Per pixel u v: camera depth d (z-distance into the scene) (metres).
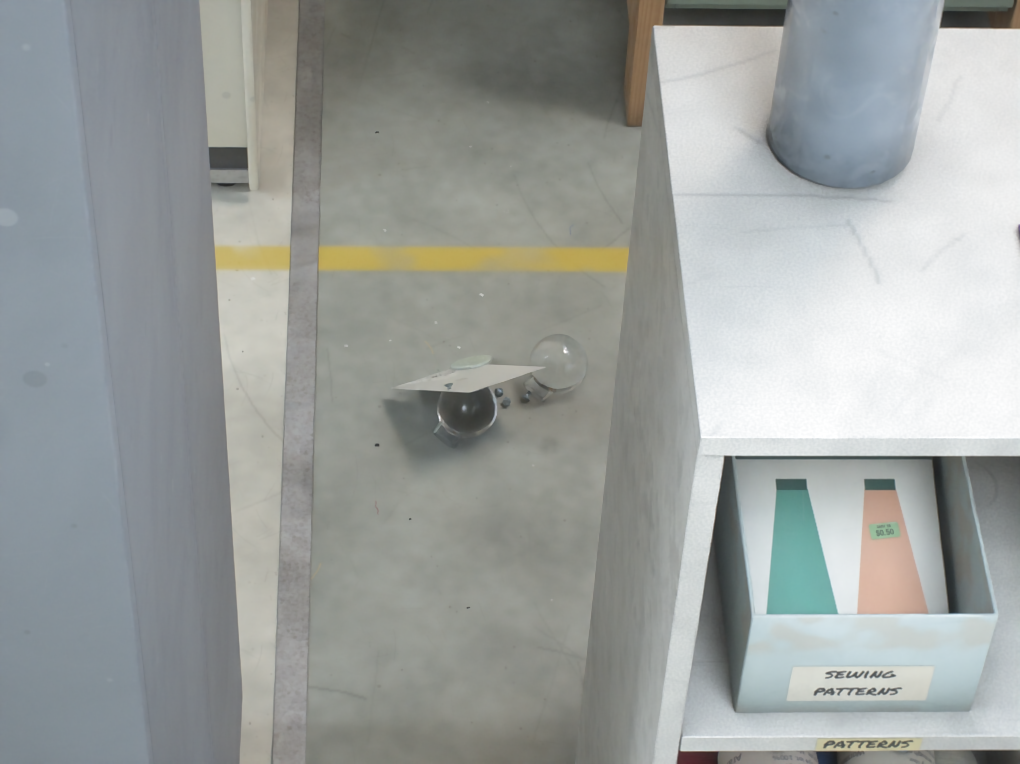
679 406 1.616
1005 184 1.680
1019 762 2.023
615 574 2.044
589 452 3.310
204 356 2.283
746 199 1.660
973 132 1.715
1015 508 1.905
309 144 3.700
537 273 3.537
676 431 1.632
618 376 2.023
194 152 2.151
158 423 1.802
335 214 3.604
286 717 2.998
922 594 1.801
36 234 1.370
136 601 1.640
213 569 2.417
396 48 3.864
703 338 1.570
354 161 3.683
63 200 1.352
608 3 3.959
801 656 1.719
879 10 1.557
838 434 1.519
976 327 1.586
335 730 2.991
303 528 3.198
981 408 1.538
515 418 3.346
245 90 3.457
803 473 1.841
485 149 3.712
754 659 1.720
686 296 1.595
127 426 1.577
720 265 1.616
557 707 3.026
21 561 1.575
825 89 1.612
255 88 3.486
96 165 1.399
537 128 3.748
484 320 3.469
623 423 1.981
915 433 1.522
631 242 1.923
